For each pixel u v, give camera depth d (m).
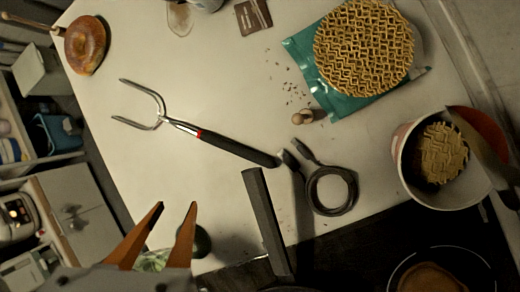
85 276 0.120
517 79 0.210
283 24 0.330
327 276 0.363
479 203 0.291
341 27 0.265
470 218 0.297
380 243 0.334
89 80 0.435
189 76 0.379
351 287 0.355
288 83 0.341
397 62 0.257
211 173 0.393
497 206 0.290
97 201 1.529
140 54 0.397
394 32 0.249
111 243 1.484
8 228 1.068
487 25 0.214
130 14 0.391
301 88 0.338
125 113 0.422
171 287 0.115
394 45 0.251
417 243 0.321
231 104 0.367
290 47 0.319
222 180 0.390
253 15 0.334
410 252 0.325
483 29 0.221
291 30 0.329
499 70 0.227
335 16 0.266
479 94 0.264
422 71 0.288
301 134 0.347
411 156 0.253
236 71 0.358
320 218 0.358
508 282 0.294
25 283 1.037
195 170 0.400
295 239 0.373
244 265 0.397
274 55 0.340
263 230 0.315
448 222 0.306
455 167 0.242
